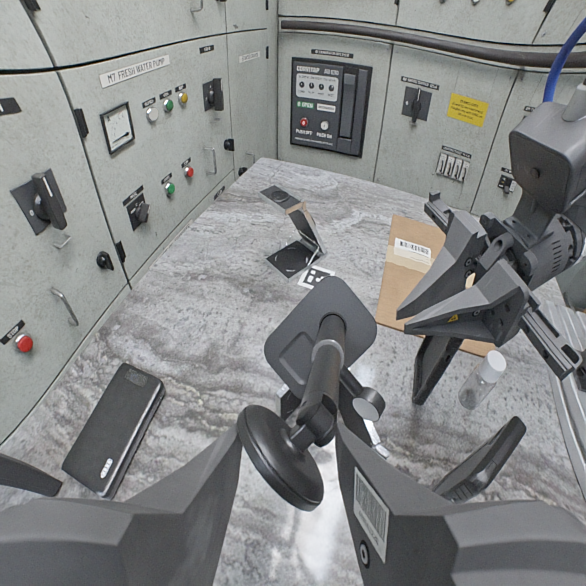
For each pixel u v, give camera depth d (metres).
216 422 0.350
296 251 0.545
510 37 0.760
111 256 0.564
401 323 0.450
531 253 0.168
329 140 1.196
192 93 0.667
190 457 0.320
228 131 0.890
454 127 0.997
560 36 0.731
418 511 0.060
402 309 0.202
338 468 0.107
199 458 0.086
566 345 0.153
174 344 0.420
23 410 0.407
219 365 0.402
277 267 0.517
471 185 1.106
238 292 0.489
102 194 0.499
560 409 0.343
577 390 0.327
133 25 0.440
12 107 0.314
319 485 0.099
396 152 1.154
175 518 0.057
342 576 0.244
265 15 0.868
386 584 0.061
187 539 0.062
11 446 0.301
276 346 0.271
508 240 0.181
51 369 0.454
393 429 0.348
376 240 0.589
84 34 0.370
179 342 0.423
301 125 1.194
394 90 1.002
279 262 0.525
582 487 0.285
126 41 0.437
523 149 0.149
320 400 0.107
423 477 0.308
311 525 0.278
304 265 0.522
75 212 0.448
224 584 0.236
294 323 0.266
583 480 0.286
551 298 0.502
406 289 0.498
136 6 0.434
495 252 0.187
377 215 0.648
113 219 0.545
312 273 0.521
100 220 0.511
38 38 0.325
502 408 0.358
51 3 0.330
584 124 0.122
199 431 0.341
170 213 0.728
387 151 1.166
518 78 0.811
